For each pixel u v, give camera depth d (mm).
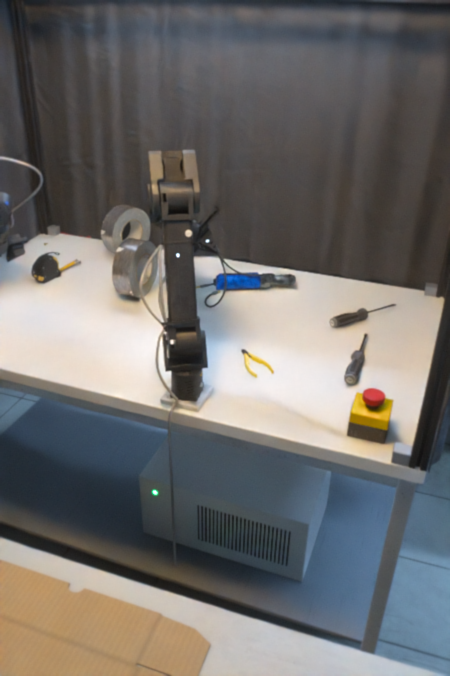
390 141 1483
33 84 1736
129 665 687
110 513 1650
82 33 1625
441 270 1545
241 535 1462
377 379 1246
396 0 1300
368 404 1056
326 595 1432
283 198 1647
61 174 1863
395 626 1609
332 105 1494
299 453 1084
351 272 1672
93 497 1701
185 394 1145
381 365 1293
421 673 684
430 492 2049
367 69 1428
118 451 1873
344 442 1071
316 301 1554
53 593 769
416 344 1372
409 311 1513
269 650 708
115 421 2002
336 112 1498
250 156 1633
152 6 1529
